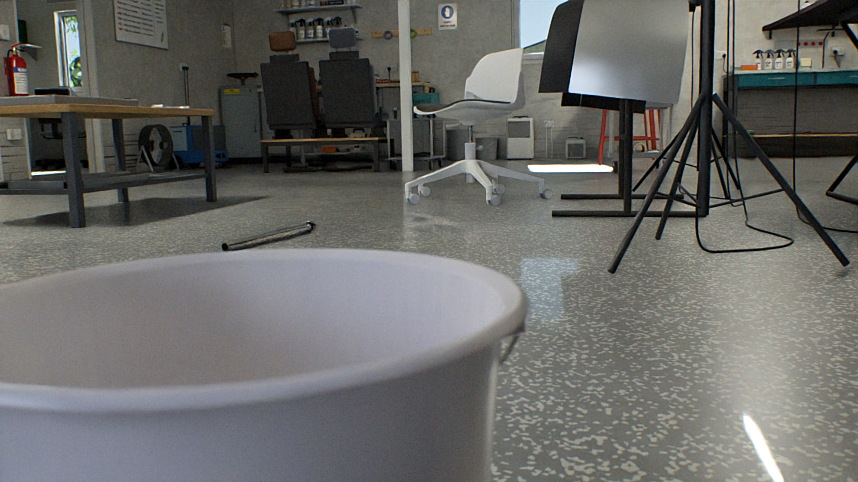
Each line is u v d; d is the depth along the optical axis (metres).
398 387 0.257
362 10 8.890
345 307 0.474
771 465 0.727
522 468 0.736
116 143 3.904
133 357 0.443
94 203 3.906
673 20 2.300
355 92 6.370
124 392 0.218
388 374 0.239
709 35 1.769
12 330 0.372
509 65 3.644
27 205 3.883
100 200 4.090
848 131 7.870
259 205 3.578
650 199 1.724
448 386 0.277
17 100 2.848
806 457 0.742
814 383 0.954
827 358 1.055
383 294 0.462
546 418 0.863
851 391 0.922
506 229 2.517
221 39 8.998
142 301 0.447
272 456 0.238
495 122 8.727
